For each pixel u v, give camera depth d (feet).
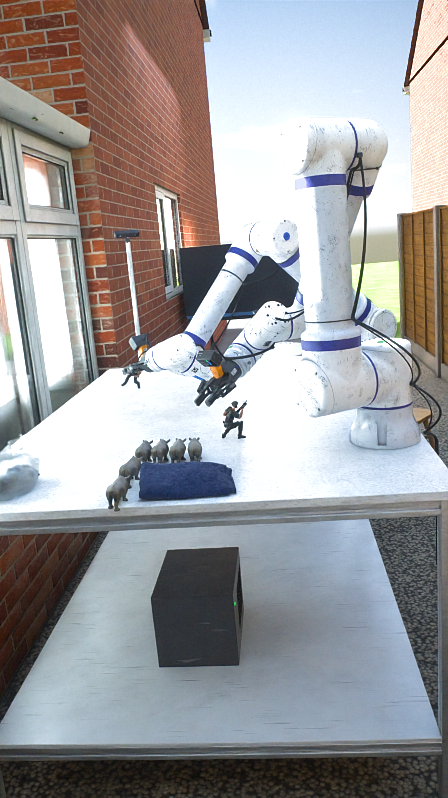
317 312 5.513
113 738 5.710
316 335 5.530
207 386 6.601
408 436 5.903
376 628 6.984
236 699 6.077
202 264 20.288
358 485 5.127
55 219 10.731
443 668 5.238
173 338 7.440
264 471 5.623
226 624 6.468
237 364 6.668
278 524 9.772
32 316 9.567
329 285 5.431
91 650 7.031
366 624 7.072
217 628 6.486
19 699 6.326
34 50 11.580
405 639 6.749
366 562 8.411
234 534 9.564
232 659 6.553
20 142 9.407
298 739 5.517
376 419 5.926
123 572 8.706
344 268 5.443
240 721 5.788
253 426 7.026
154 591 6.586
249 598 7.802
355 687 6.096
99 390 9.592
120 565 8.909
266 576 8.282
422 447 5.882
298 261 8.158
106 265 12.363
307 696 6.033
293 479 5.377
